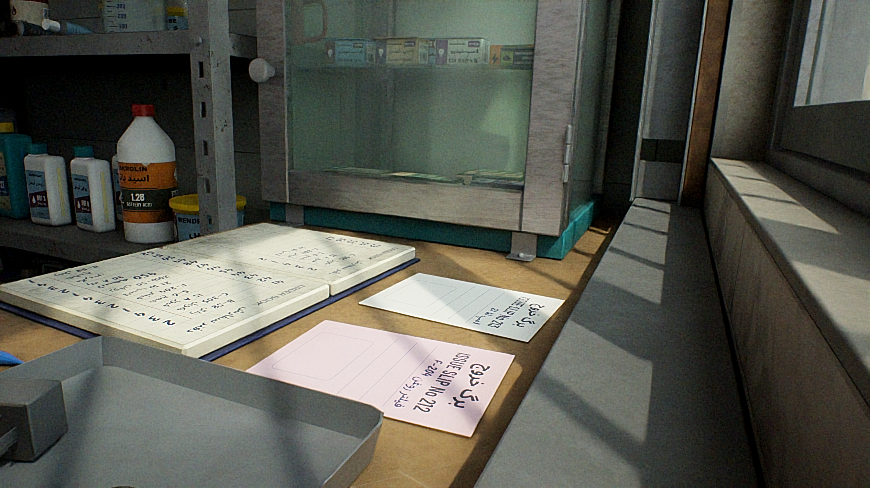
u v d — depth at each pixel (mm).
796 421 155
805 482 138
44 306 400
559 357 264
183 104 1280
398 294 490
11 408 237
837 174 362
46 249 920
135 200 880
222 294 430
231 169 756
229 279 466
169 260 514
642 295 358
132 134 868
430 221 681
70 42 798
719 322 316
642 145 905
